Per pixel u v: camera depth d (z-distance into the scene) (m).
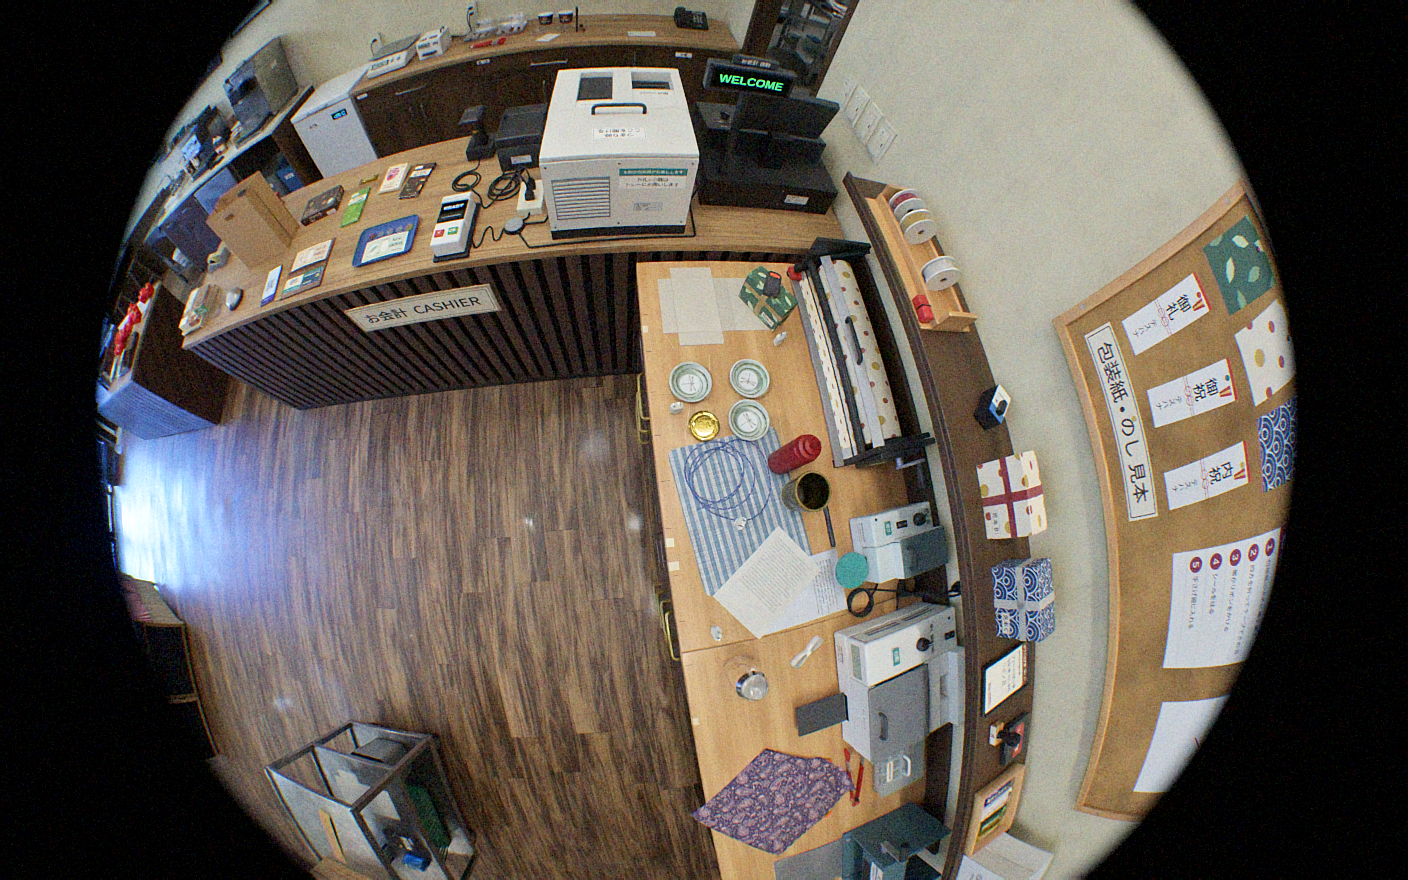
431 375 1.395
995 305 0.605
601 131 0.701
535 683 1.324
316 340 0.933
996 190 0.532
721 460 0.858
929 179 0.699
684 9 1.485
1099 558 0.389
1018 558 0.532
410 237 0.837
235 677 0.803
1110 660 0.305
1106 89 0.214
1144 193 0.239
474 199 0.905
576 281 1.035
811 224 1.058
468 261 0.848
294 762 0.762
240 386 1.336
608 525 1.580
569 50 1.398
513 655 1.345
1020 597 0.446
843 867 0.553
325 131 1.243
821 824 0.617
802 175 0.985
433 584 1.363
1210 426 0.195
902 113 0.708
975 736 0.414
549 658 1.371
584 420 1.690
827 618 0.793
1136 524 0.320
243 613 0.990
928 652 0.659
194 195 0.756
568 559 1.510
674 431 0.862
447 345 1.209
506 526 1.502
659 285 0.961
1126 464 0.347
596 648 1.419
